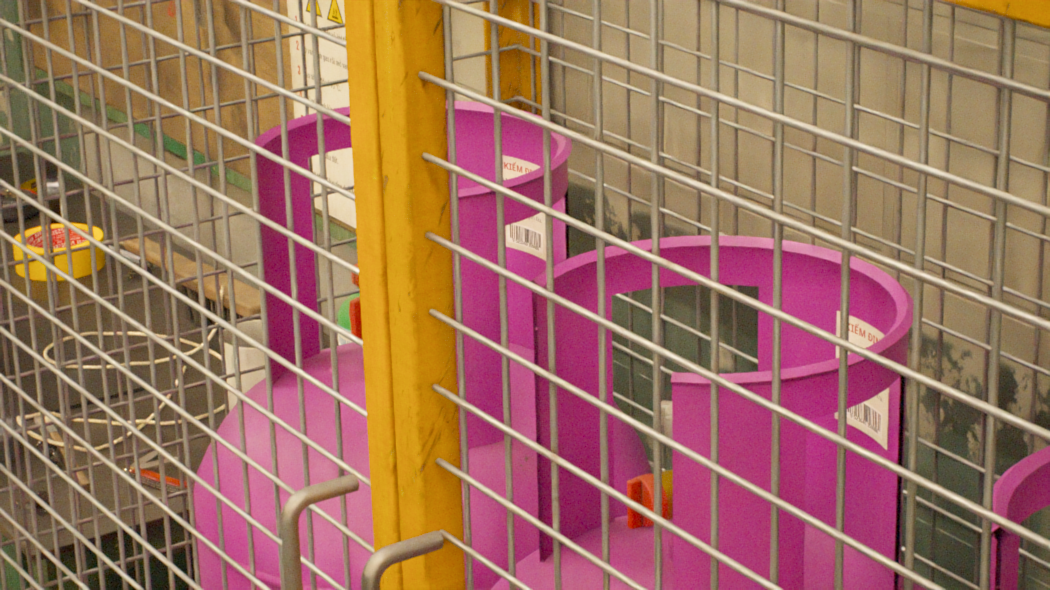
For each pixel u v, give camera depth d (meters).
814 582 1.573
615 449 1.894
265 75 2.684
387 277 1.188
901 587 1.599
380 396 1.216
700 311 2.077
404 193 1.148
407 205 1.149
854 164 1.854
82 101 3.147
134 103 3.012
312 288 1.987
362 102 1.163
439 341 1.181
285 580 1.256
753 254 1.639
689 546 1.455
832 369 1.425
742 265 1.644
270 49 2.659
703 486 1.439
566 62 2.158
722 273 1.648
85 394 1.601
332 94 2.554
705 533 1.450
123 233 3.058
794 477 1.444
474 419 1.817
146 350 2.681
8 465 1.779
